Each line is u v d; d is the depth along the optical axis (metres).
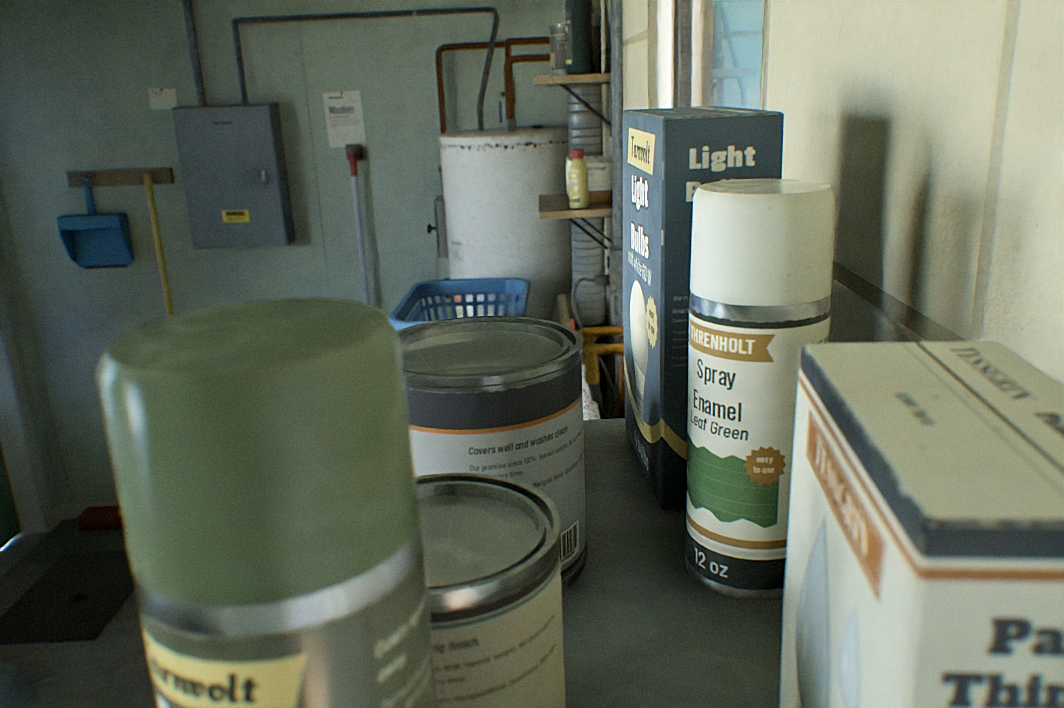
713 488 0.427
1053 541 0.161
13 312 3.487
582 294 2.512
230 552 0.173
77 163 3.328
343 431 0.176
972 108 0.395
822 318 0.400
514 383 0.403
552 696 0.312
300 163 3.328
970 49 0.395
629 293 0.585
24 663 2.817
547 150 2.750
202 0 3.153
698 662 0.389
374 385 0.182
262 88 3.245
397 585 0.195
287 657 0.181
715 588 0.441
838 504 0.223
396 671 0.199
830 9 0.577
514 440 0.411
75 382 3.595
